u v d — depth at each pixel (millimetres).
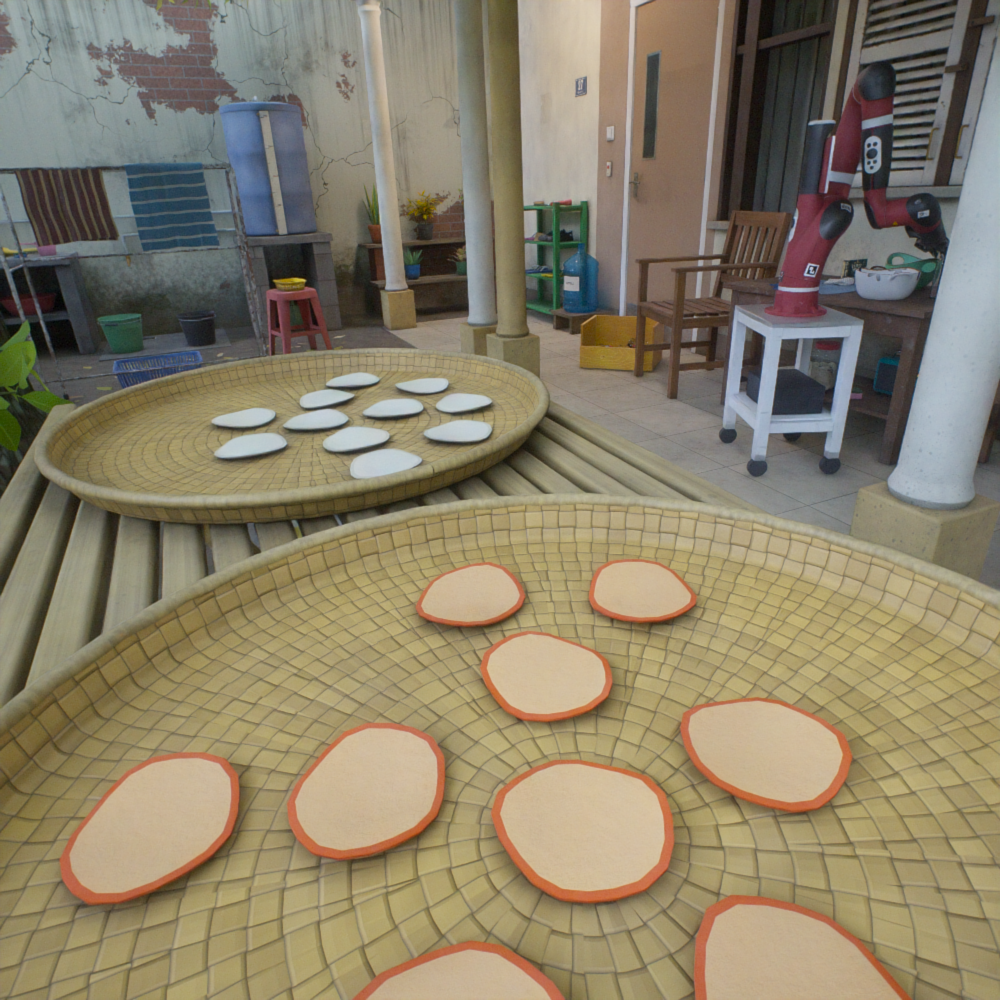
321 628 389
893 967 212
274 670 356
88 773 296
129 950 225
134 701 336
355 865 250
